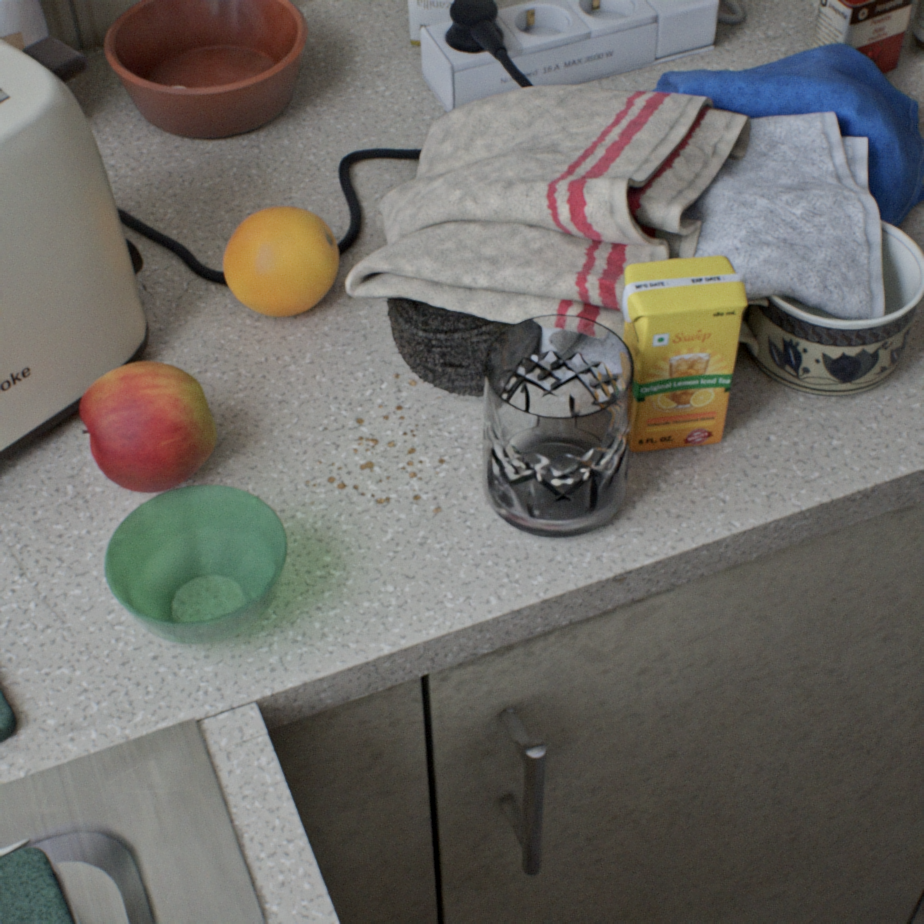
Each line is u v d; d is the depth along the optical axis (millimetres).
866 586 905
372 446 839
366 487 820
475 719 836
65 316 802
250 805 691
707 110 912
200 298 927
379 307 918
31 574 784
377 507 811
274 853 675
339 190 997
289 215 875
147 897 661
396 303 859
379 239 962
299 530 801
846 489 813
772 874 1176
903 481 824
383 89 1074
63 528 805
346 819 857
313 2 1154
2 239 744
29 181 741
